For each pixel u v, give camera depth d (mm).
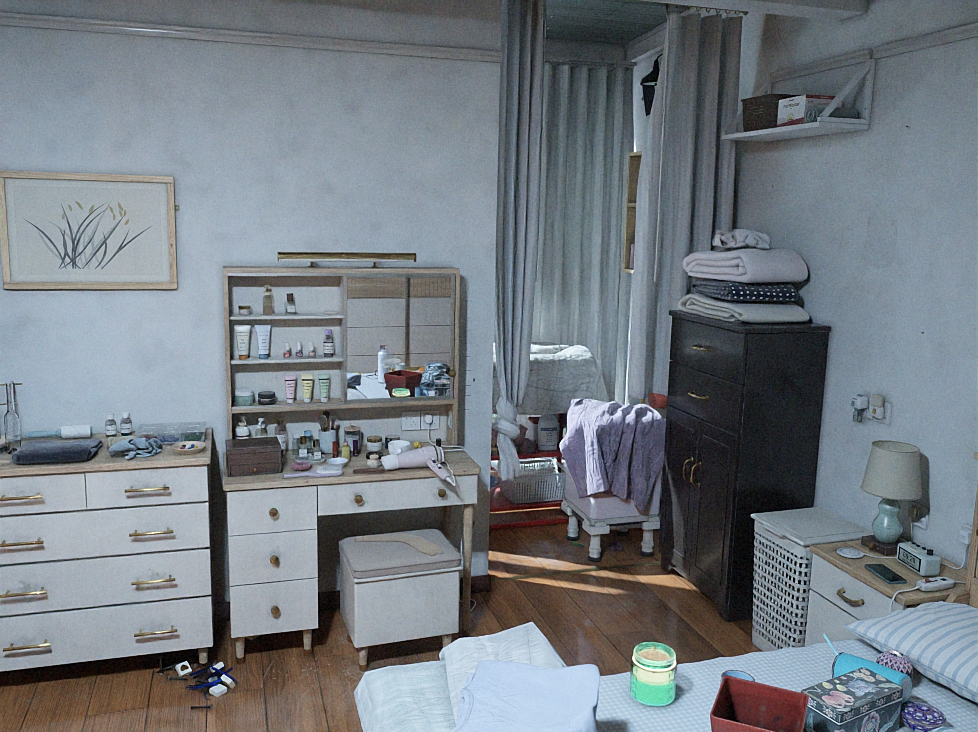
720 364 3763
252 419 3602
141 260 3379
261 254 3517
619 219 5297
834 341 3677
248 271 3380
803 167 3843
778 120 3687
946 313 3101
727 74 4124
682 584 4187
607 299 5408
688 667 2390
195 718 3002
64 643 3110
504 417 4095
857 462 3562
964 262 3020
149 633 3150
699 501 3958
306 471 3367
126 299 3397
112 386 3436
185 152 3371
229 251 3479
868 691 2079
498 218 3916
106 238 3330
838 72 3609
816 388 3731
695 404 3974
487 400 3909
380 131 3573
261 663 3374
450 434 3790
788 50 3922
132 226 3349
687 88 4091
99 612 3128
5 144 3188
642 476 4332
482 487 3973
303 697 3146
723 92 4168
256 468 3303
